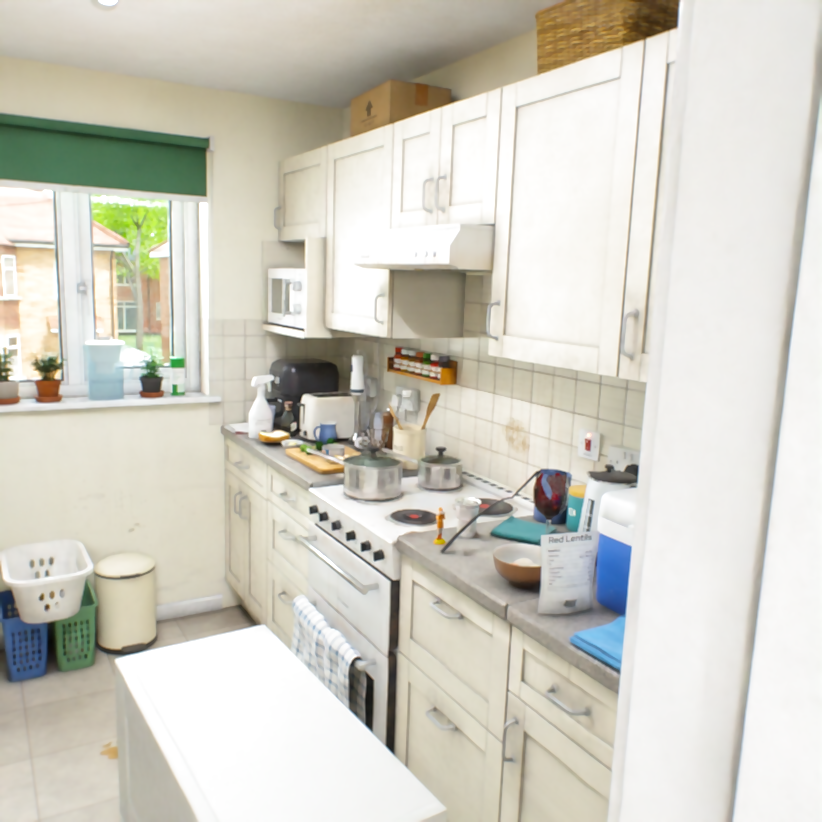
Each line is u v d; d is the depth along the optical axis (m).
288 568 2.894
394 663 2.181
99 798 2.331
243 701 1.512
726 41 0.176
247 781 1.274
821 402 0.149
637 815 0.215
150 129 3.174
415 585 2.056
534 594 1.721
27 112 2.945
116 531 3.381
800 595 0.155
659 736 0.206
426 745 2.053
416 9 2.233
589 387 2.248
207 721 1.440
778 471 0.158
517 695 1.671
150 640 3.282
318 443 2.973
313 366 3.416
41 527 3.222
